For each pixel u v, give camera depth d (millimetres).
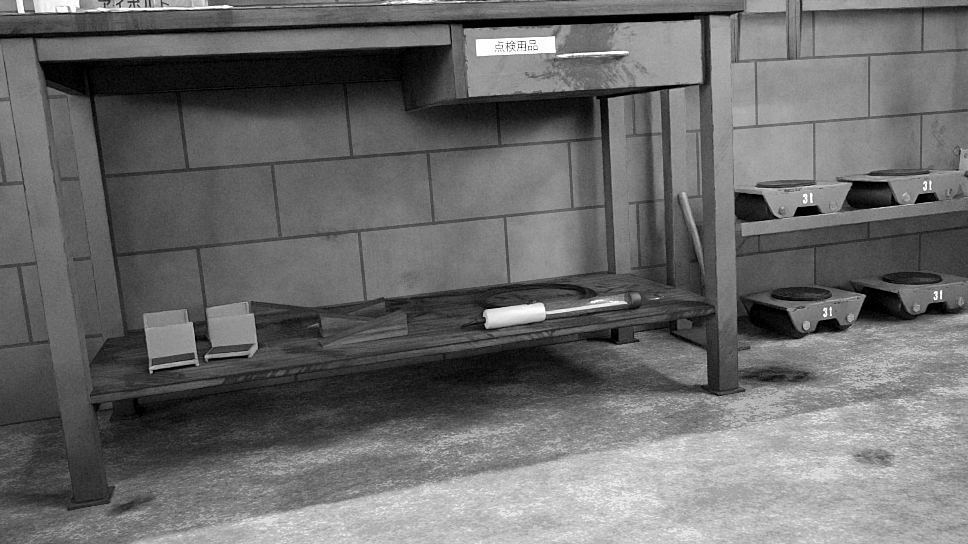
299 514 1435
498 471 1557
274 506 1475
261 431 1873
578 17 1674
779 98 2550
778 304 2315
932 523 1249
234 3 2069
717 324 1874
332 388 2165
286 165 2158
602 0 1669
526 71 1661
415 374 2239
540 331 1763
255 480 1597
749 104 2523
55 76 1607
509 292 2214
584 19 1712
